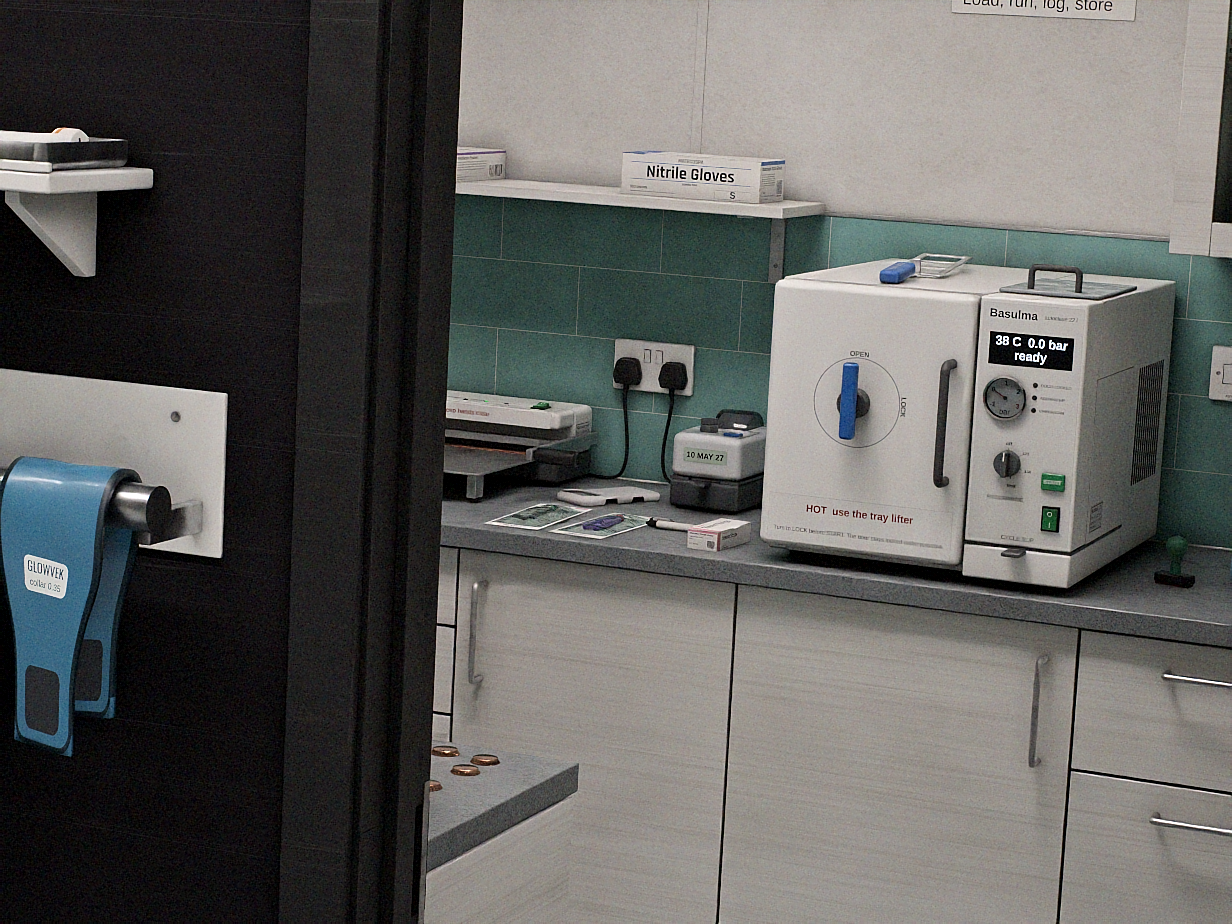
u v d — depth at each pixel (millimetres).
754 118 4867
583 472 4987
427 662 2429
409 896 2416
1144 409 4478
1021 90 4683
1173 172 4602
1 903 2496
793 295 4253
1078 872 4173
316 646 2329
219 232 2335
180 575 2387
